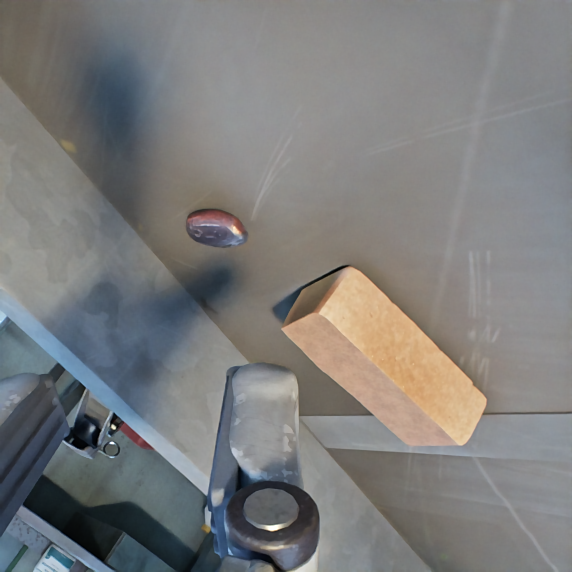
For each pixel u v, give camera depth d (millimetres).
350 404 265
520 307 164
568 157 124
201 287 254
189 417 265
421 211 156
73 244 229
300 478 72
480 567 337
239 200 194
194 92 167
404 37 123
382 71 131
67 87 196
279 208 186
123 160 211
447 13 115
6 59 202
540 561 288
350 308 182
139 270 248
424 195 152
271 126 161
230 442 76
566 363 172
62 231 226
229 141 175
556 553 271
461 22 114
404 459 280
